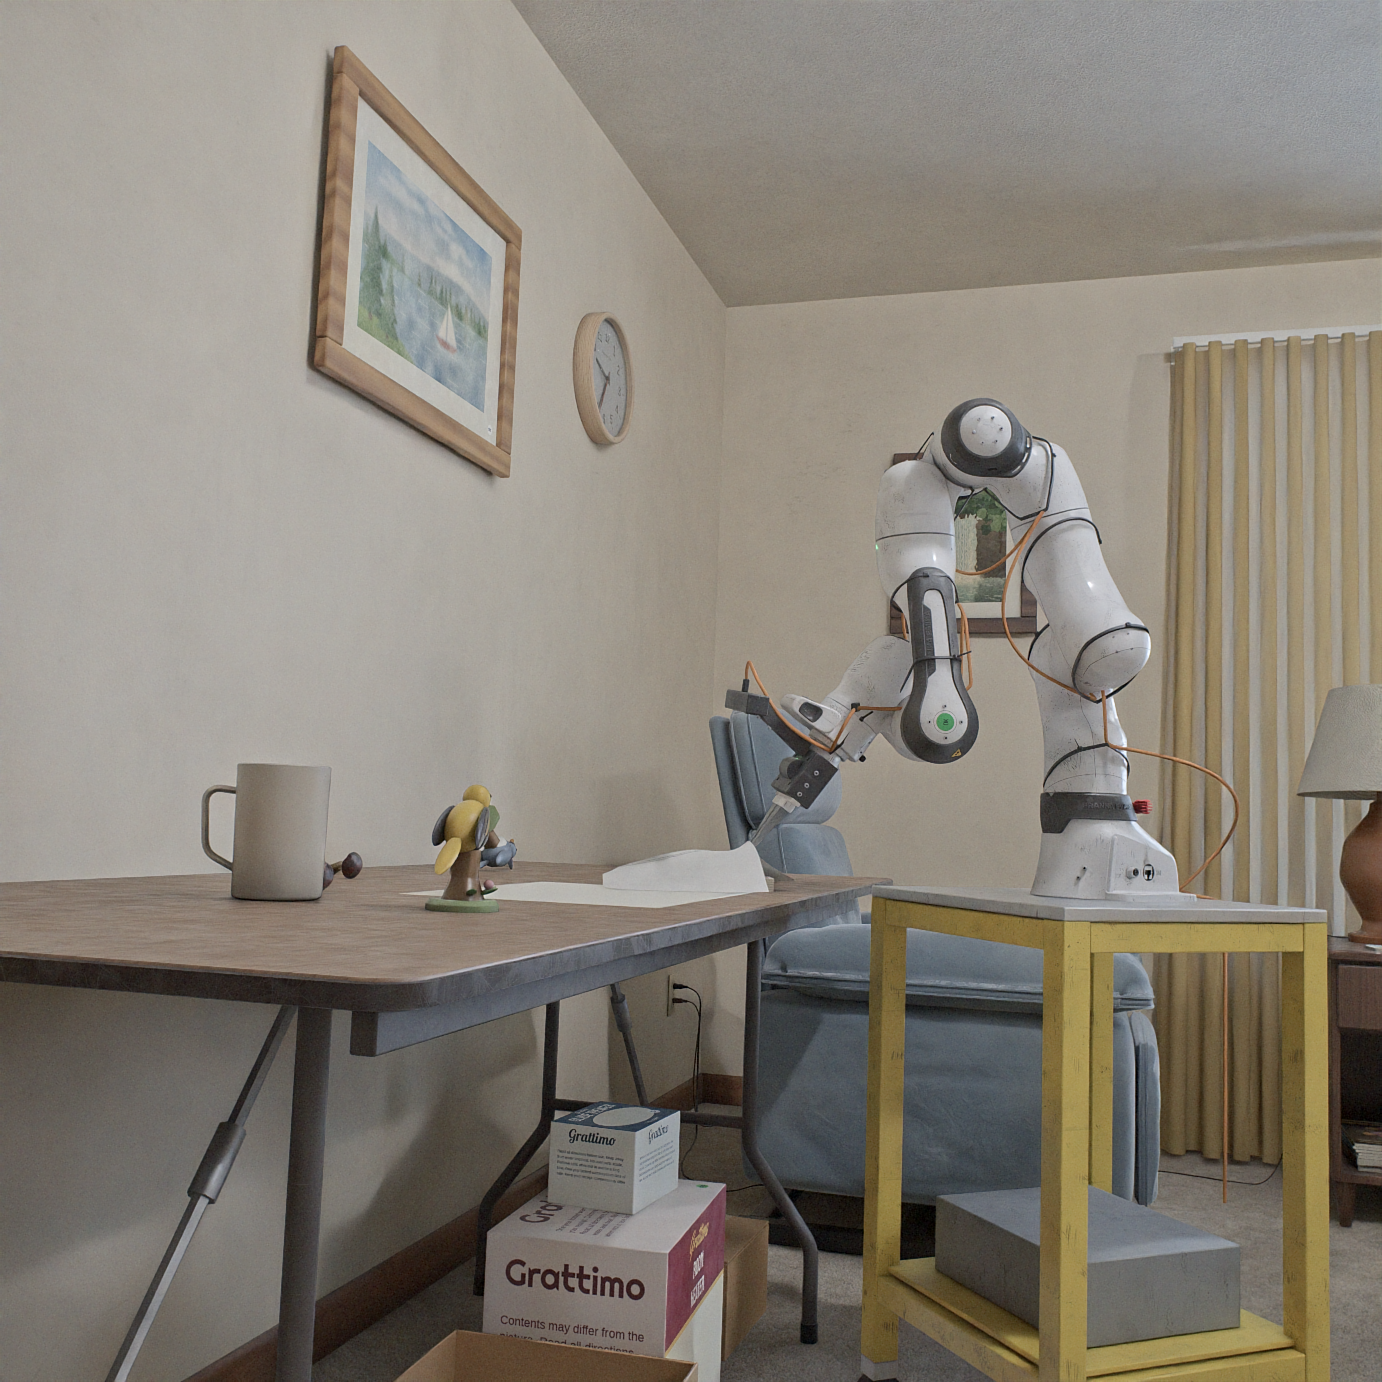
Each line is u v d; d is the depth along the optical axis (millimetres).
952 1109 2518
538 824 2866
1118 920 1599
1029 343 3987
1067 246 3736
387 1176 2267
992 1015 2541
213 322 1805
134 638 1662
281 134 1951
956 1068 2524
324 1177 2082
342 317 2046
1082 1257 1546
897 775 3973
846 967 2590
